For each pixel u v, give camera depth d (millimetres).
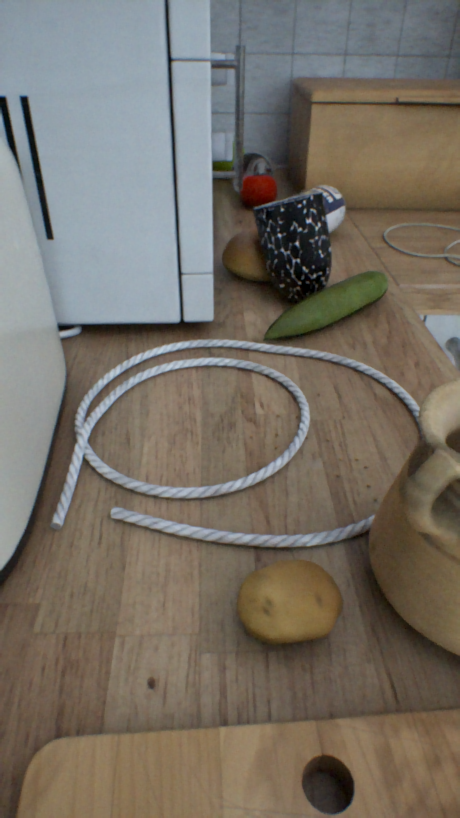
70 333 506
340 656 257
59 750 206
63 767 201
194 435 393
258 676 249
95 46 375
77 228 451
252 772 201
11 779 213
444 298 631
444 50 996
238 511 333
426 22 969
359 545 312
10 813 204
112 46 376
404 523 248
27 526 301
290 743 209
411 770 202
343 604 280
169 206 443
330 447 383
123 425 402
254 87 1022
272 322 540
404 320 547
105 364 472
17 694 241
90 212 443
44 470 338
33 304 339
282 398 432
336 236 757
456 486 225
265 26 965
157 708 237
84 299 489
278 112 1049
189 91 394
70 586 287
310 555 306
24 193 347
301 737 211
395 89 779
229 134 771
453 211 866
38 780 198
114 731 229
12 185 318
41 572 294
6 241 295
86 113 400
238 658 256
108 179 428
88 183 430
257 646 261
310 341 509
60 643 261
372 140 805
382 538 267
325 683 246
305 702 239
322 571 259
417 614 247
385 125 793
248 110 1045
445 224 809
